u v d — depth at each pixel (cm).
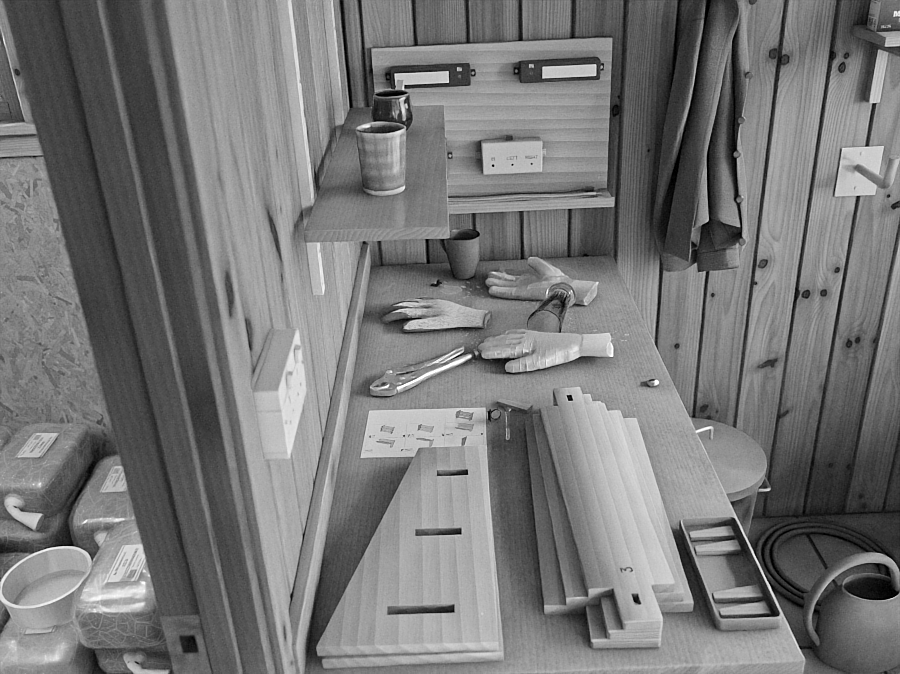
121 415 81.4
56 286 225.6
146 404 80.9
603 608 111.4
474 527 126.4
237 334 84.9
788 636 110.0
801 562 245.1
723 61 188.8
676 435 150.1
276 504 105.6
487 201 209.7
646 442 148.7
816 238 223.4
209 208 77.0
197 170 74.1
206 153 76.9
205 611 90.7
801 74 204.9
